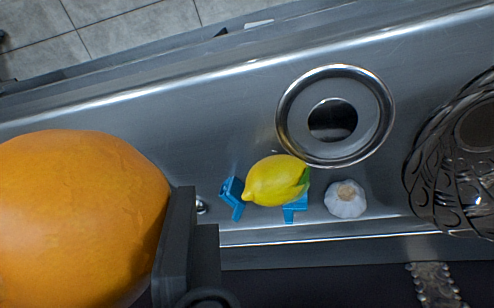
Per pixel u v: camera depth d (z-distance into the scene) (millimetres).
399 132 316
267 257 427
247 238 422
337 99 293
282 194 305
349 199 328
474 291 341
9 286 60
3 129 399
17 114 395
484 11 244
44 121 380
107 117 361
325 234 389
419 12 264
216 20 1177
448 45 261
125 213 66
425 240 362
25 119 386
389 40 266
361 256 396
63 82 904
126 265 67
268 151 355
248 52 318
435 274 365
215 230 78
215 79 313
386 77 285
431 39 260
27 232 57
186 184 407
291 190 308
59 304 61
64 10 1243
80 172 66
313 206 396
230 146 359
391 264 395
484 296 334
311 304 380
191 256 66
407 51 269
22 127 392
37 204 59
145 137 371
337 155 333
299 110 319
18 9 1271
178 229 65
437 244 363
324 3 999
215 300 52
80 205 61
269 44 323
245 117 333
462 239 352
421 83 283
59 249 58
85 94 378
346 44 275
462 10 248
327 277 405
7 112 429
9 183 60
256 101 320
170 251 58
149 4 1179
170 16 1194
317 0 997
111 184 67
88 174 66
